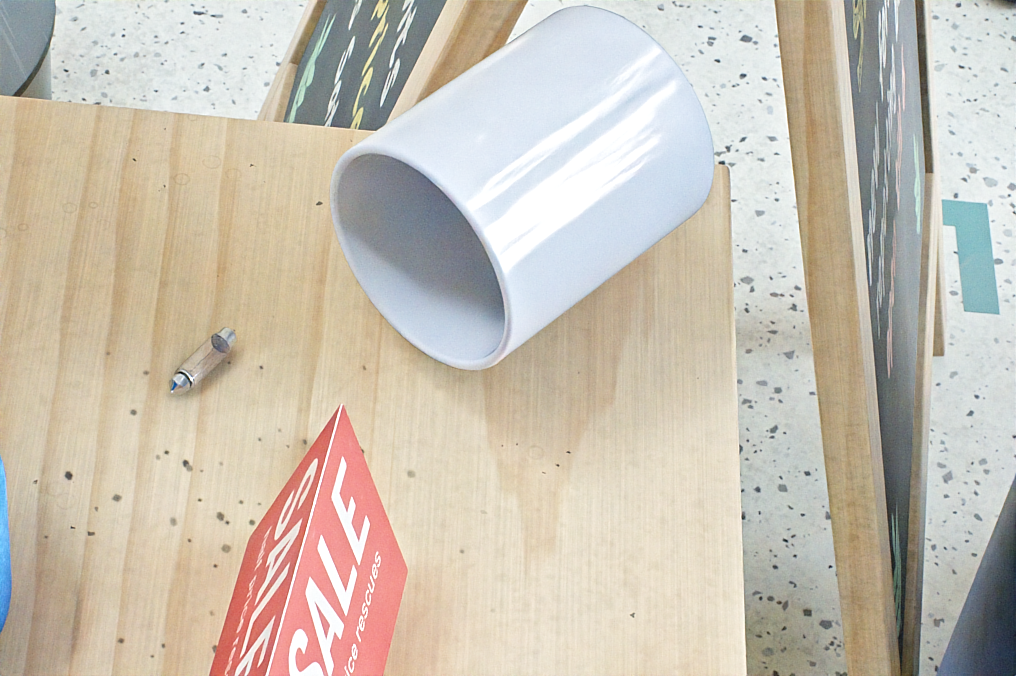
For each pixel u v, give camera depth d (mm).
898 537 1363
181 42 1865
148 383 896
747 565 1627
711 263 957
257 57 1864
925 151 1613
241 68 1855
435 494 879
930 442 1704
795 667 1583
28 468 869
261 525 846
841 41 977
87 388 892
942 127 1890
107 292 920
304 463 818
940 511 1670
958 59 1937
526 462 891
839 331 1061
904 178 1430
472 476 885
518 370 916
